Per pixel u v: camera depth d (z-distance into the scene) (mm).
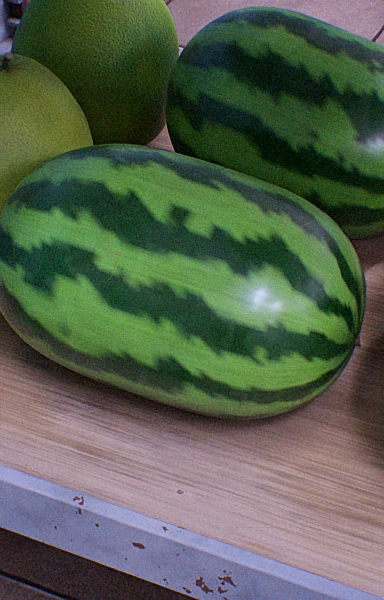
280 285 900
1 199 1089
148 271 909
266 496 944
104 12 1179
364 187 1077
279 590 859
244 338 898
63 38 1183
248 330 897
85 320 928
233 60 1101
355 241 1167
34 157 1084
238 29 1116
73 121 1113
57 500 904
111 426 997
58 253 925
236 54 1102
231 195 933
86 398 1020
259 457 972
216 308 898
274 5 2017
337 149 1070
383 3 2020
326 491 947
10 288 950
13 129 1076
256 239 910
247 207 926
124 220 920
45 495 907
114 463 969
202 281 901
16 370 1044
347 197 1083
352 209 1090
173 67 1227
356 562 898
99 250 917
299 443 983
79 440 986
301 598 854
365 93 1074
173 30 1227
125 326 918
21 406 1014
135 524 885
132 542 895
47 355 980
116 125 1214
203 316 900
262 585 863
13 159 1078
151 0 1205
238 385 916
